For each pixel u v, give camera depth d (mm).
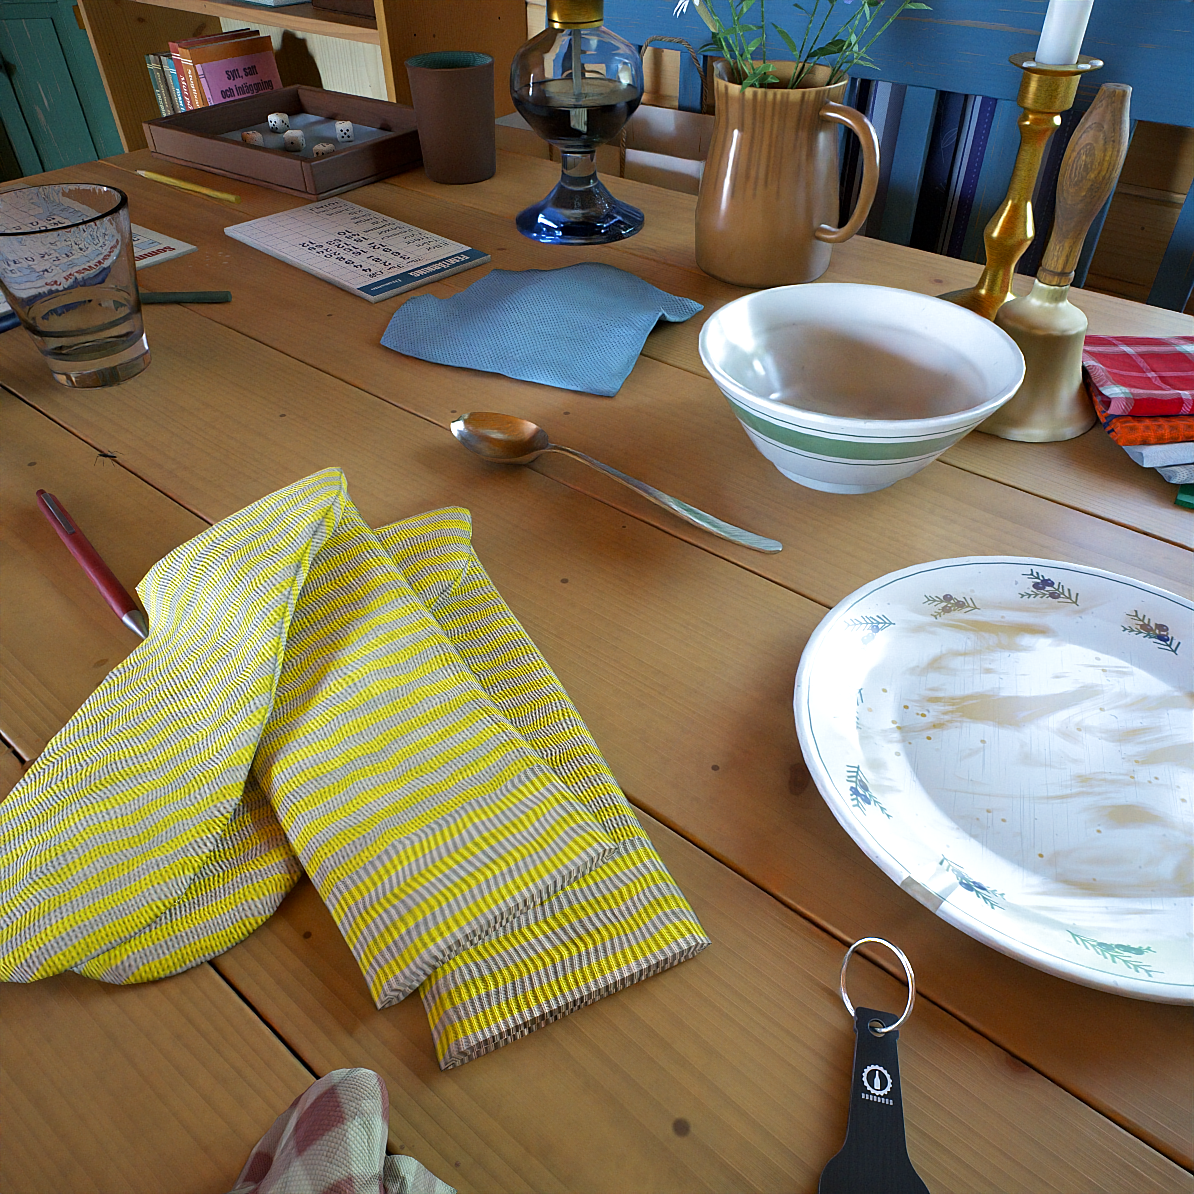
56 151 1986
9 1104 244
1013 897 276
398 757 311
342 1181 207
